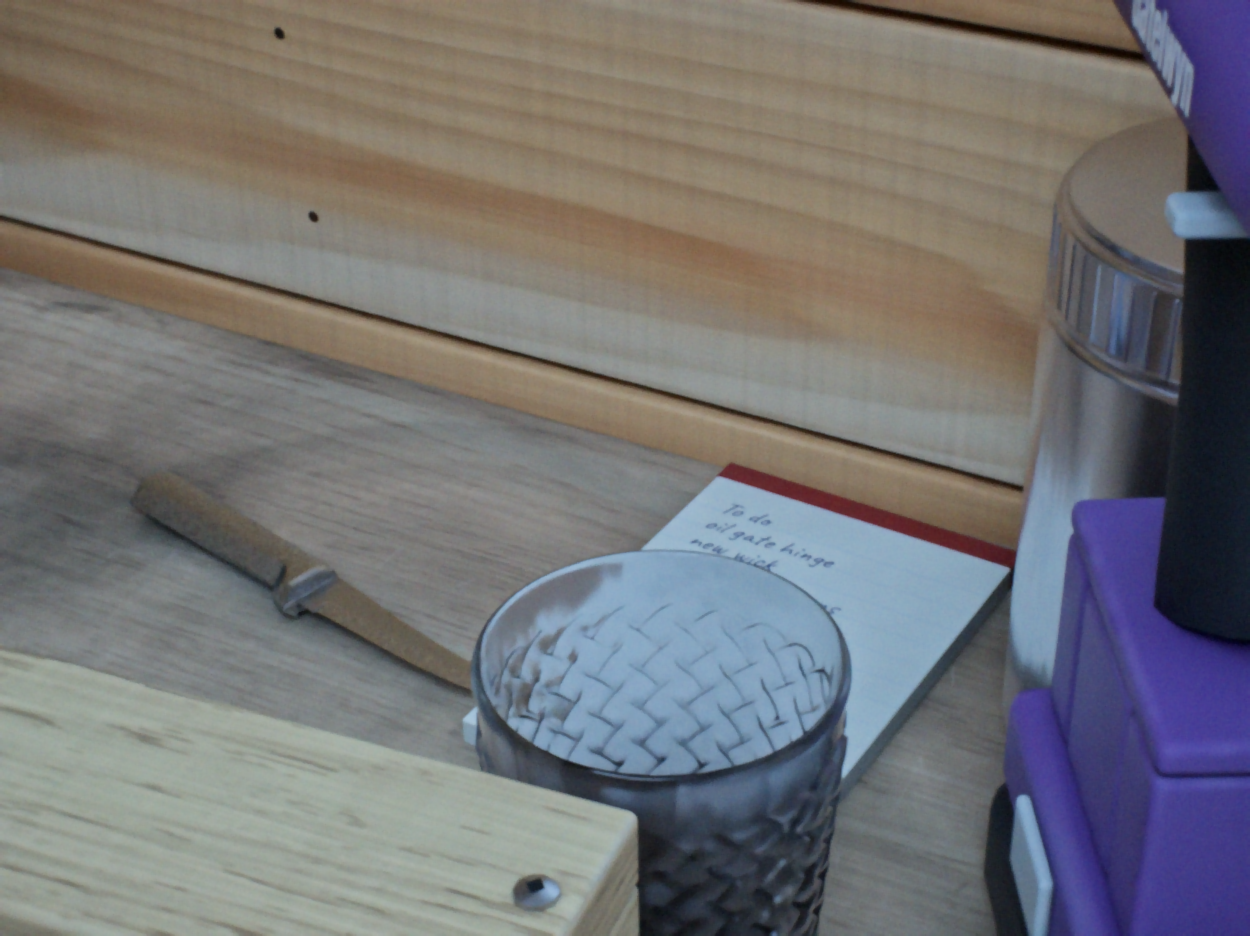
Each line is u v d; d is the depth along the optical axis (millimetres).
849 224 673
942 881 569
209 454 744
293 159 768
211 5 752
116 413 766
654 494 720
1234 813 432
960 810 592
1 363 796
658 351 732
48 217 842
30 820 375
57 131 817
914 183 655
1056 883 483
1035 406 562
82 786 382
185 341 808
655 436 749
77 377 787
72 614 670
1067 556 500
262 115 765
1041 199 638
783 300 698
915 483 707
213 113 776
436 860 365
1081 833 488
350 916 355
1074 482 544
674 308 720
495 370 770
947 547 679
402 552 695
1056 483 552
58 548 699
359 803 377
